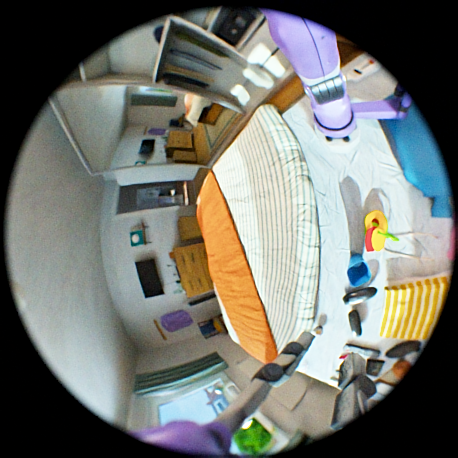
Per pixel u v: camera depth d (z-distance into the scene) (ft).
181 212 8.079
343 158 0.589
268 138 1.010
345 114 0.223
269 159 1.131
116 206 5.293
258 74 1.455
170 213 7.598
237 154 1.540
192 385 1.888
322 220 0.969
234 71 1.538
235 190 1.806
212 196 2.360
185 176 8.386
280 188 1.125
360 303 0.521
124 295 4.435
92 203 3.356
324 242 0.972
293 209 0.990
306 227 0.851
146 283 5.234
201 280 6.284
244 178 1.585
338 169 0.679
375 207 0.438
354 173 0.546
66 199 1.299
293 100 1.577
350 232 0.703
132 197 12.024
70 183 1.366
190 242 7.978
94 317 1.702
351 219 0.680
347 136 0.389
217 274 2.723
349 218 0.698
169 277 6.572
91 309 1.759
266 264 1.485
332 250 0.891
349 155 0.522
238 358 3.568
